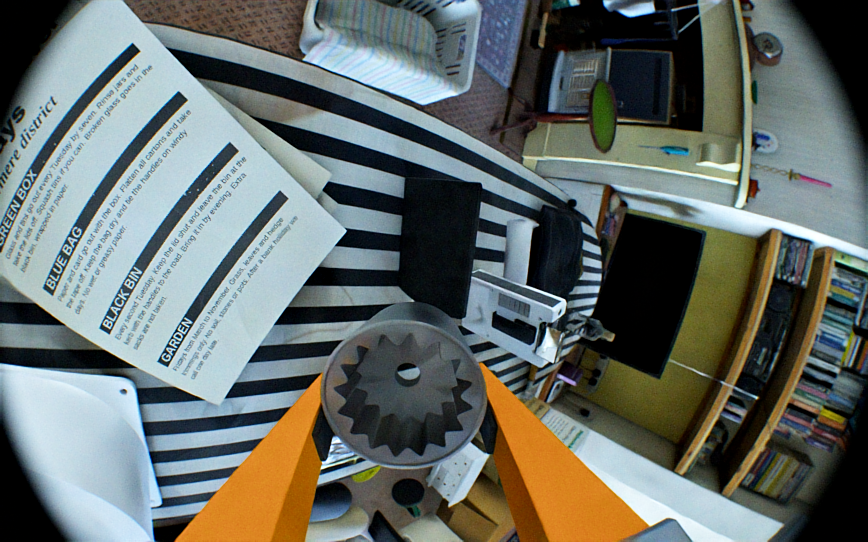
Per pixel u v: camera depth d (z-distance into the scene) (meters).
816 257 0.673
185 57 0.100
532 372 0.478
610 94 1.034
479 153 0.261
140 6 0.359
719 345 1.114
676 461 1.008
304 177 0.163
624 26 1.329
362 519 0.354
